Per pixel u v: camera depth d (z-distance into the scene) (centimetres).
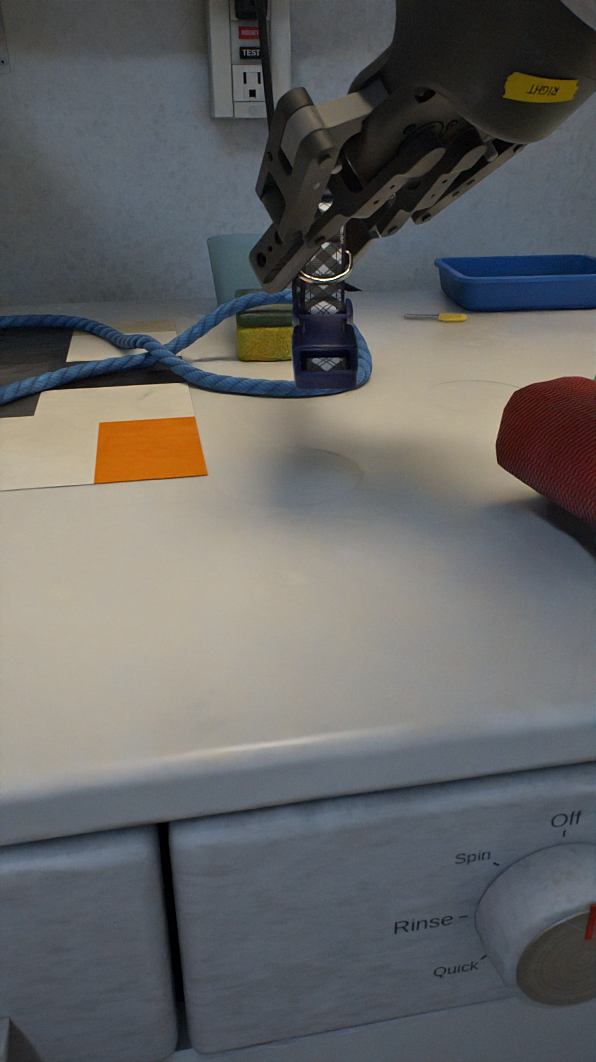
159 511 35.9
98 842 22.9
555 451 31.3
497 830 24.9
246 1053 28.0
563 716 23.9
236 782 22.5
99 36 74.0
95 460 41.0
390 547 32.8
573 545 32.8
